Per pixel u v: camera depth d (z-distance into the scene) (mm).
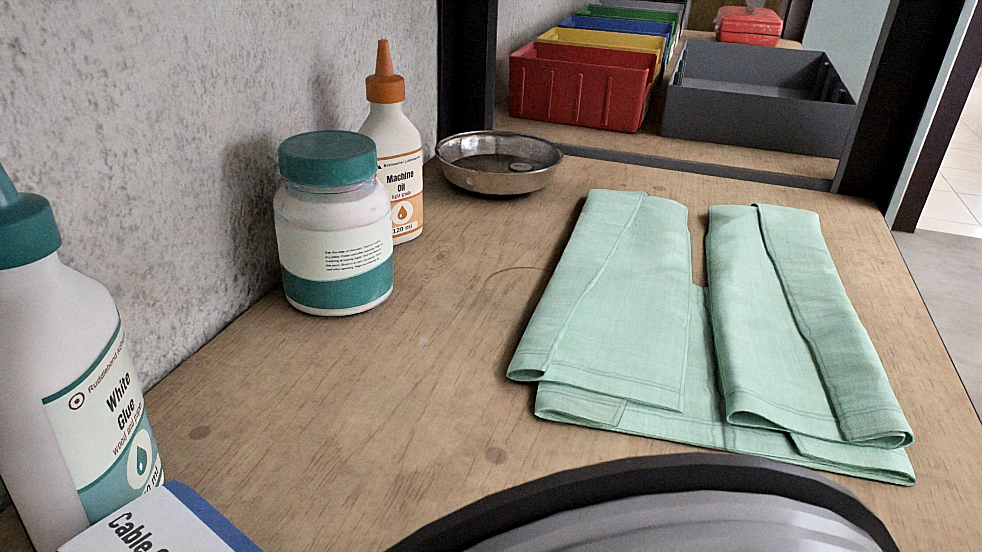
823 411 349
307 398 354
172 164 353
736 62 1003
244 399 352
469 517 115
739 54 997
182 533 231
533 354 371
